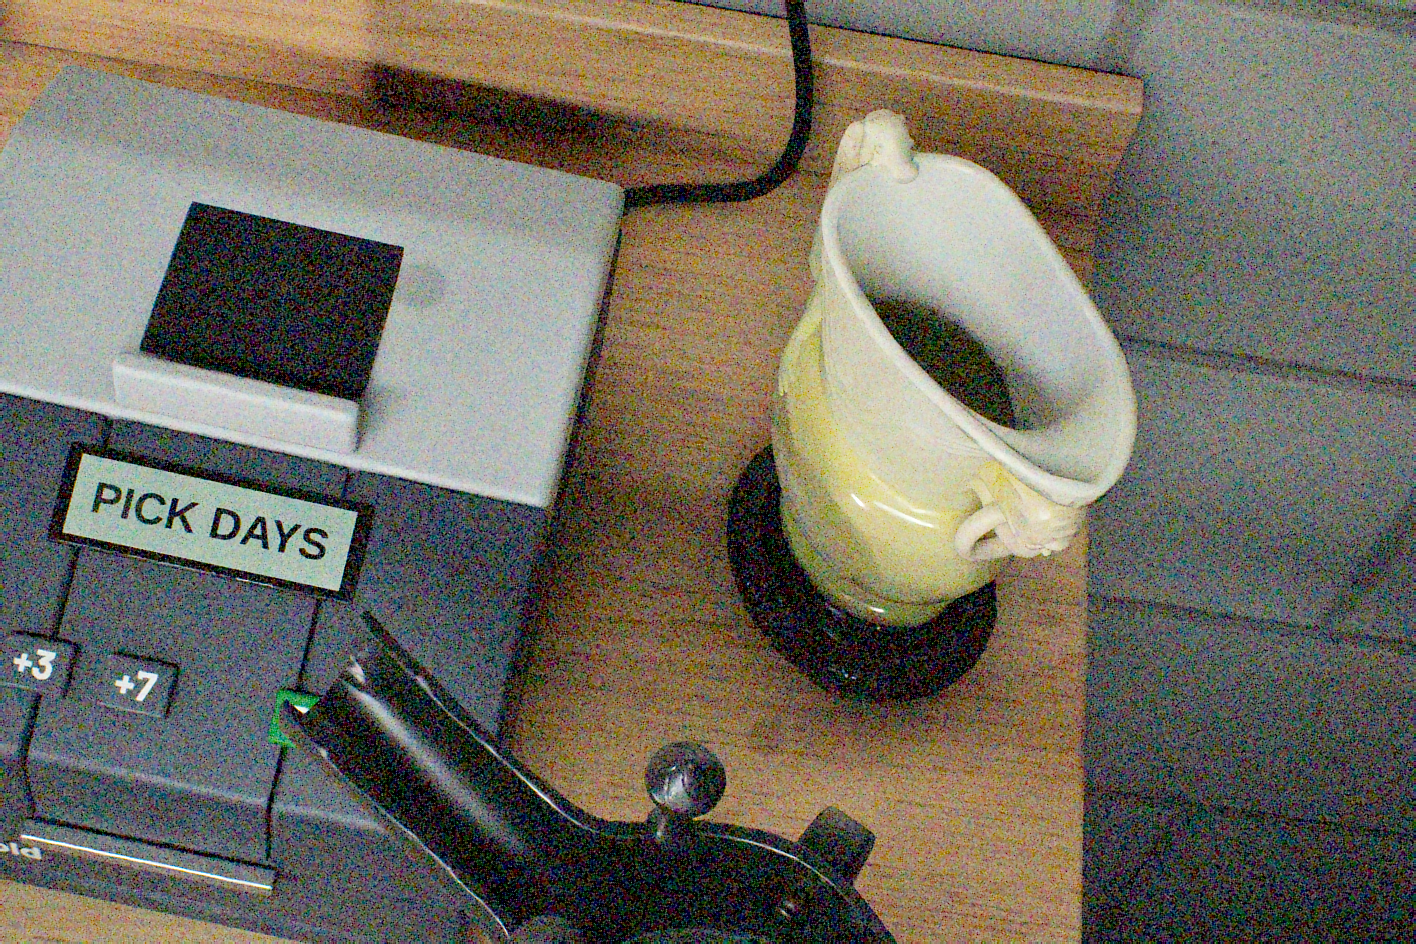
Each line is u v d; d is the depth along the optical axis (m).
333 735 0.510
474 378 0.666
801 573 0.754
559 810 0.511
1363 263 0.931
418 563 0.647
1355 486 1.059
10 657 0.633
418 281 0.678
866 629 0.749
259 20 0.846
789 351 0.714
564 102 0.867
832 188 0.680
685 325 0.845
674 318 0.846
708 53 0.838
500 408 0.663
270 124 0.718
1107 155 0.862
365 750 0.513
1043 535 0.637
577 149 0.878
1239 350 0.985
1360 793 1.304
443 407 0.661
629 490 0.809
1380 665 1.187
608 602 0.786
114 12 0.850
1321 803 1.319
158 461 0.647
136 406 0.648
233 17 0.846
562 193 0.717
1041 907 0.752
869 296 0.716
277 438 0.650
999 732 0.781
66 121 0.695
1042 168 0.871
